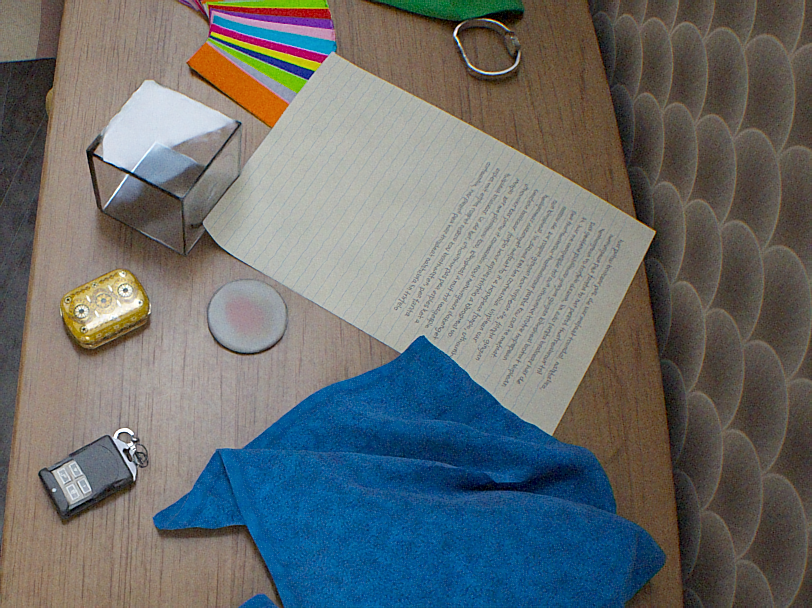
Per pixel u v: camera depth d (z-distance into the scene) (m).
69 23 0.778
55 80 0.761
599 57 0.740
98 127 0.743
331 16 0.763
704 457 0.614
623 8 0.718
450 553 0.569
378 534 0.583
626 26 0.717
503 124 0.723
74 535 0.647
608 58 0.764
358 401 0.652
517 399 0.653
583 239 0.688
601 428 0.644
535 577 0.559
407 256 0.691
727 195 0.570
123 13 0.778
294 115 0.730
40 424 0.671
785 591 0.499
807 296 0.478
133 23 0.774
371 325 0.677
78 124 0.745
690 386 0.638
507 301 0.676
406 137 0.722
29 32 1.869
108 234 0.713
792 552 0.494
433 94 0.734
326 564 0.598
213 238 0.696
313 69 0.744
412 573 0.572
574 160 0.709
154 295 0.695
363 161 0.718
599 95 0.727
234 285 0.686
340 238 0.699
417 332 0.673
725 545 0.579
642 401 0.648
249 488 0.625
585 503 0.615
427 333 0.672
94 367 0.681
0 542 1.561
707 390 0.611
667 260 0.673
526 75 0.736
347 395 0.655
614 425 0.644
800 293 0.486
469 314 0.675
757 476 0.539
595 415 0.647
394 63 0.746
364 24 0.760
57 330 0.692
